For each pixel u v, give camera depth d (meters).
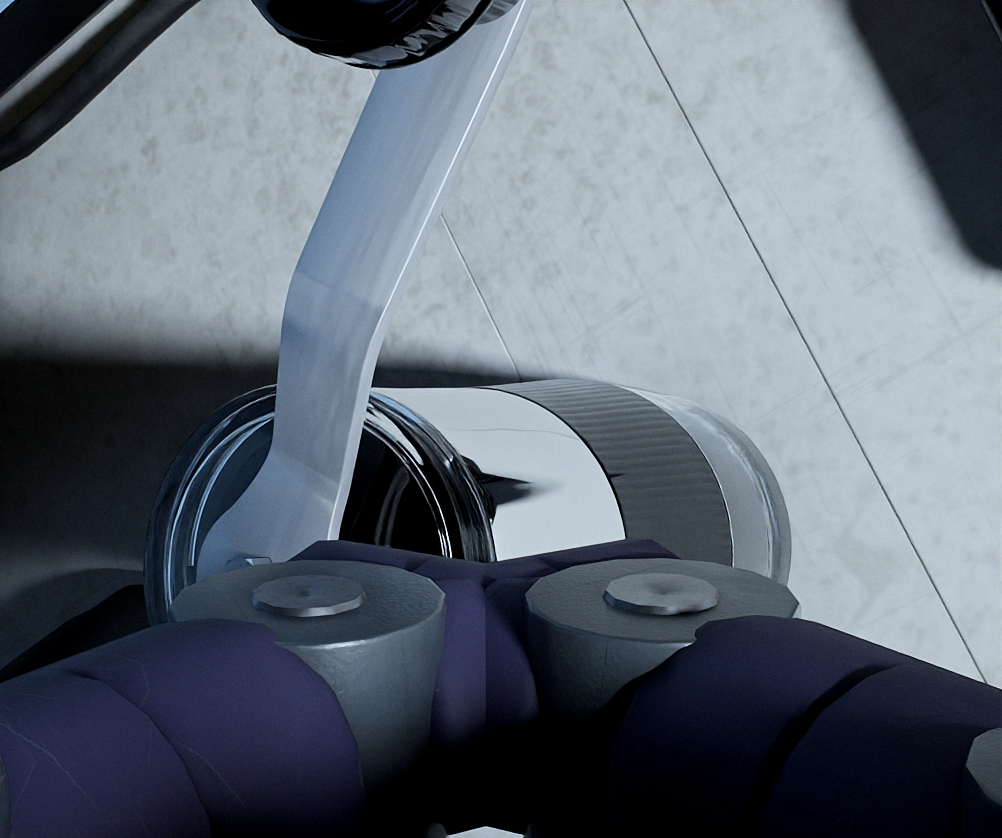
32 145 0.397
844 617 0.319
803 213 0.324
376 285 0.217
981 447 0.308
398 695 0.123
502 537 0.238
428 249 0.362
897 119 0.315
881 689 0.110
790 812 0.107
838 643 0.118
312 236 0.221
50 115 0.393
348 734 0.119
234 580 0.133
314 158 0.375
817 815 0.105
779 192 0.326
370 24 0.187
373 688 0.122
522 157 0.351
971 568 0.309
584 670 0.122
